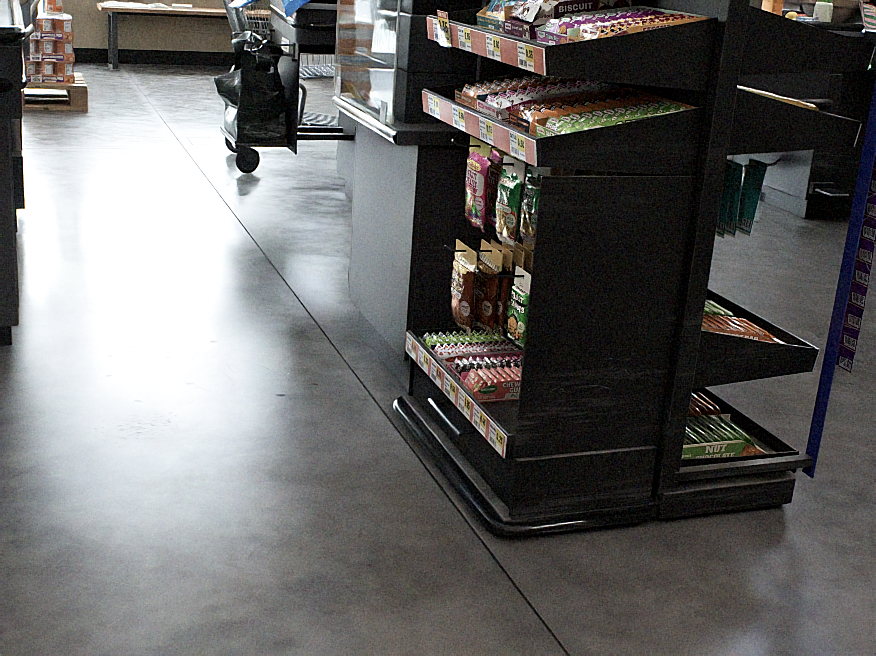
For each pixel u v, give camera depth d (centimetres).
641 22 210.1
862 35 503.5
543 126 215.9
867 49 220.5
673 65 207.4
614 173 240.6
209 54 913.9
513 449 222.9
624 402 226.8
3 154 289.4
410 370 279.9
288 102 474.5
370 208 313.0
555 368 218.7
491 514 231.3
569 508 229.6
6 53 232.6
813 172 521.8
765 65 214.0
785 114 219.0
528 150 206.3
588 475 228.5
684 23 205.5
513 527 224.8
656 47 205.1
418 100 278.0
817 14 513.6
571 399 222.3
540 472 224.3
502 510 229.2
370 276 316.0
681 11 220.4
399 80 280.3
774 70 215.0
